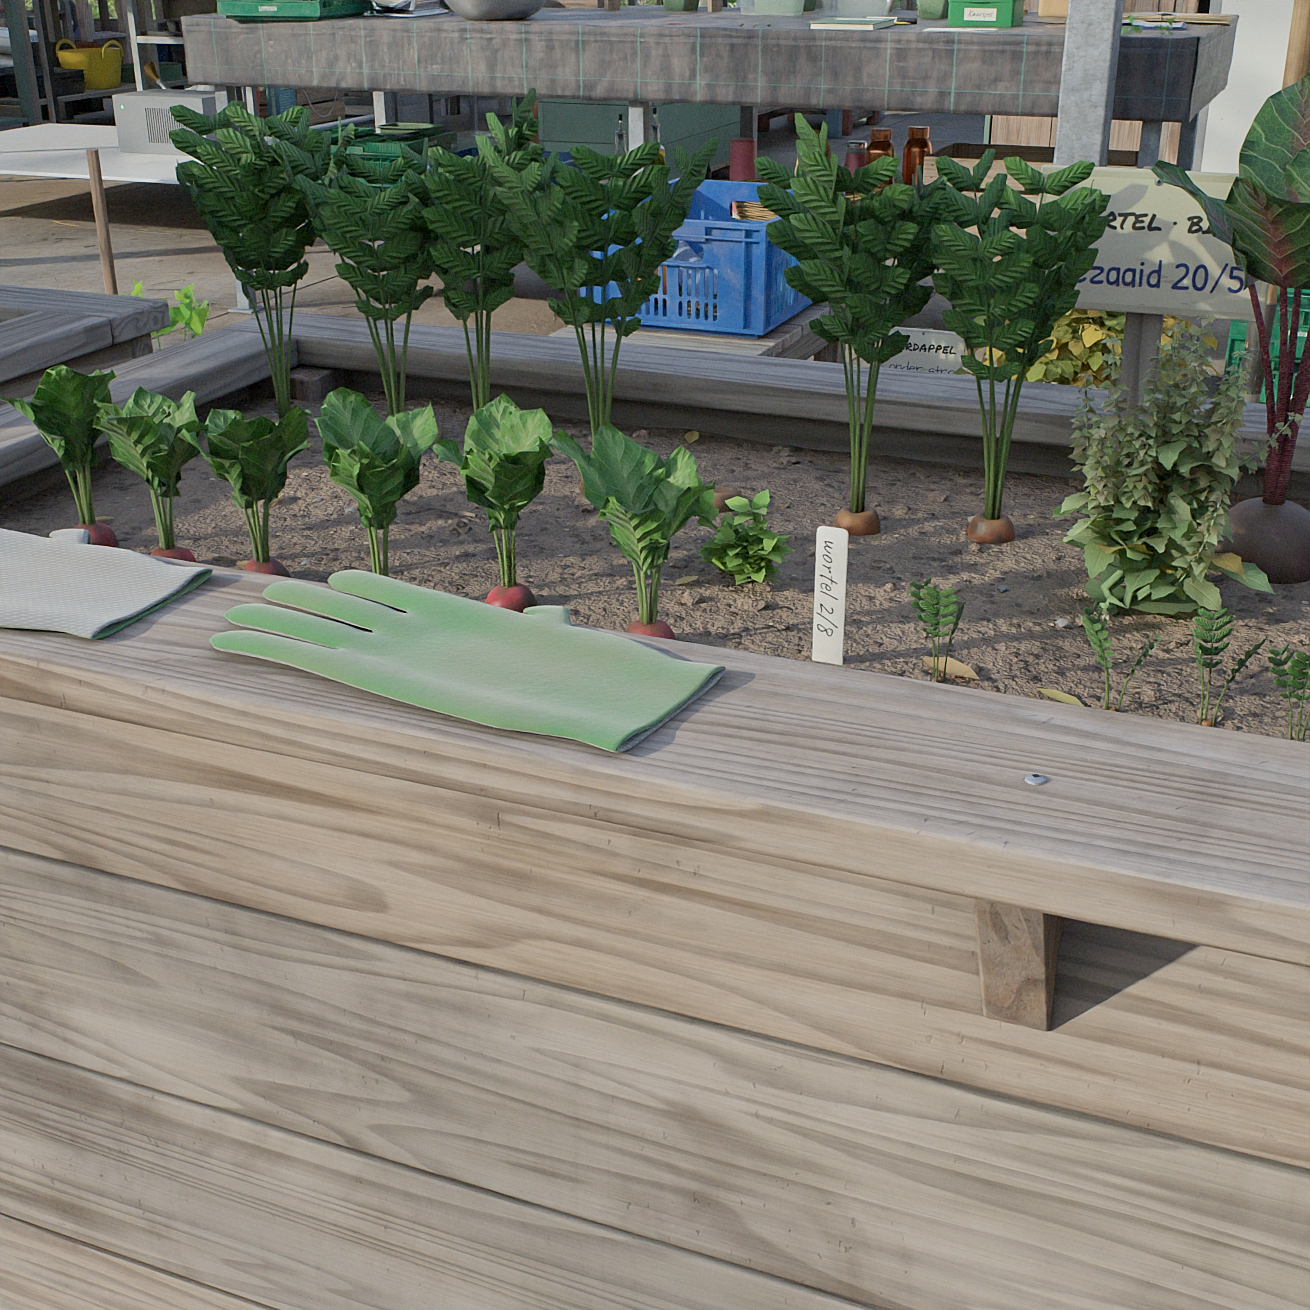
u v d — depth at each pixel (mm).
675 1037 767
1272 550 938
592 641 729
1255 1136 668
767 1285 805
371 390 1329
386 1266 912
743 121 4757
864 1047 727
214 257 5454
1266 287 987
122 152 6137
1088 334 2469
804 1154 764
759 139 8257
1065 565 969
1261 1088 658
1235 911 554
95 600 784
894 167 903
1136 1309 724
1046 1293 740
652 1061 778
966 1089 717
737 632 878
